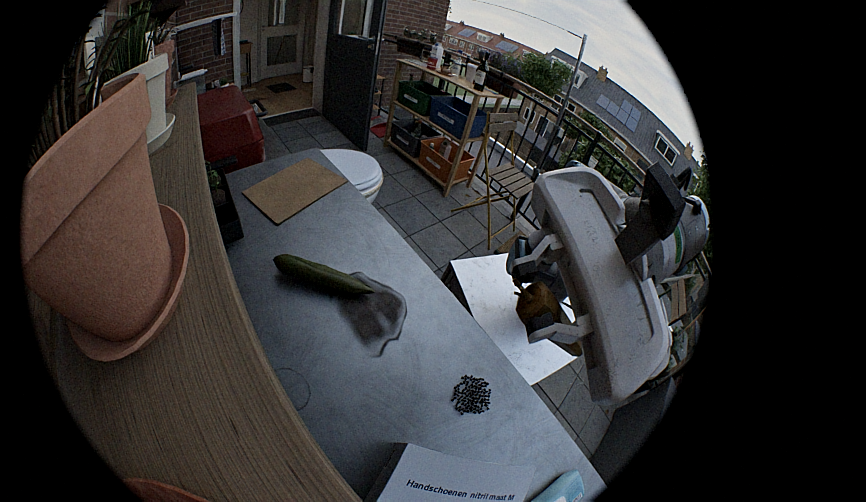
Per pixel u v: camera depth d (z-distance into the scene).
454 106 1.993
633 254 0.111
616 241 0.128
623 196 0.315
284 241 0.506
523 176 1.634
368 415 0.312
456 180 2.129
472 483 0.194
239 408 0.083
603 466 0.485
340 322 0.410
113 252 0.062
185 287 0.116
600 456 0.593
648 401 0.558
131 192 0.067
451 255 1.686
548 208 0.181
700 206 0.076
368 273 0.479
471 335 0.412
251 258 0.469
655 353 0.077
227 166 0.678
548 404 1.003
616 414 0.805
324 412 0.309
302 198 0.588
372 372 0.359
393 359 0.376
